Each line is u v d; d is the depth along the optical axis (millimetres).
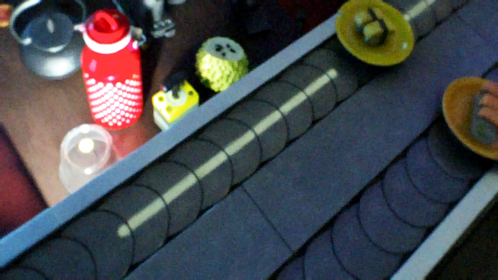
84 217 715
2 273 662
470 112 869
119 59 1063
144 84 1257
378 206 776
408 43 928
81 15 1356
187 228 719
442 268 1086
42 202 1379
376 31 904
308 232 736
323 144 821
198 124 814
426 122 868
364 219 762
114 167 757
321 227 743
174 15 1394
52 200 1069
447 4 1044
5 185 1391
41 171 1102
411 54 951
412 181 807
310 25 1852
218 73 1212
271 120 840
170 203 741
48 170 1105
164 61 1304
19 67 1243
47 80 1232
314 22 1863
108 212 723
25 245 680
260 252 712
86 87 1233
